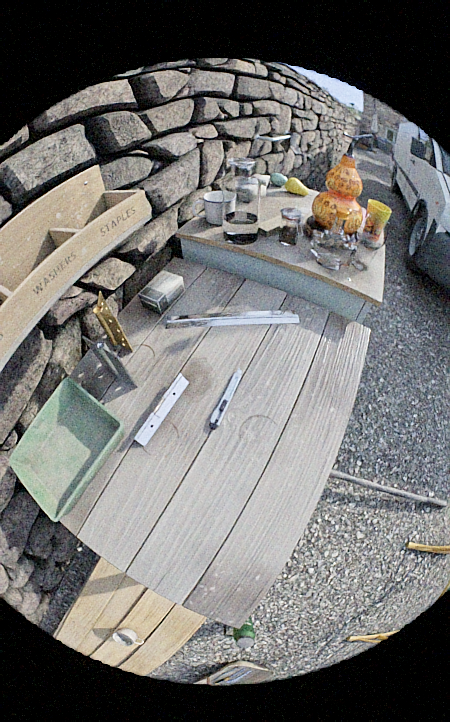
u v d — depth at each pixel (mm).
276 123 904
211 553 361
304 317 594
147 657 491
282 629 709
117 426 462
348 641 572
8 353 268
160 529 383
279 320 588
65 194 311
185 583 331
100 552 353
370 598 730
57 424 475
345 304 611
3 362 264
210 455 448
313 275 572
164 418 484
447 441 1113
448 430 1146
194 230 662
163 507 403
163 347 562
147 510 399
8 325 253
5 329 251
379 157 5910
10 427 480
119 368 468
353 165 420
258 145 935
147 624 619
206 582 333
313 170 2167
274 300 621
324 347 552
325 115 1595
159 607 674
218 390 509
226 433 467
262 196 770
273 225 633
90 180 338
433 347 1451
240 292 637
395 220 2431
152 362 544
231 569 345
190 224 682
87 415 486
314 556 918
